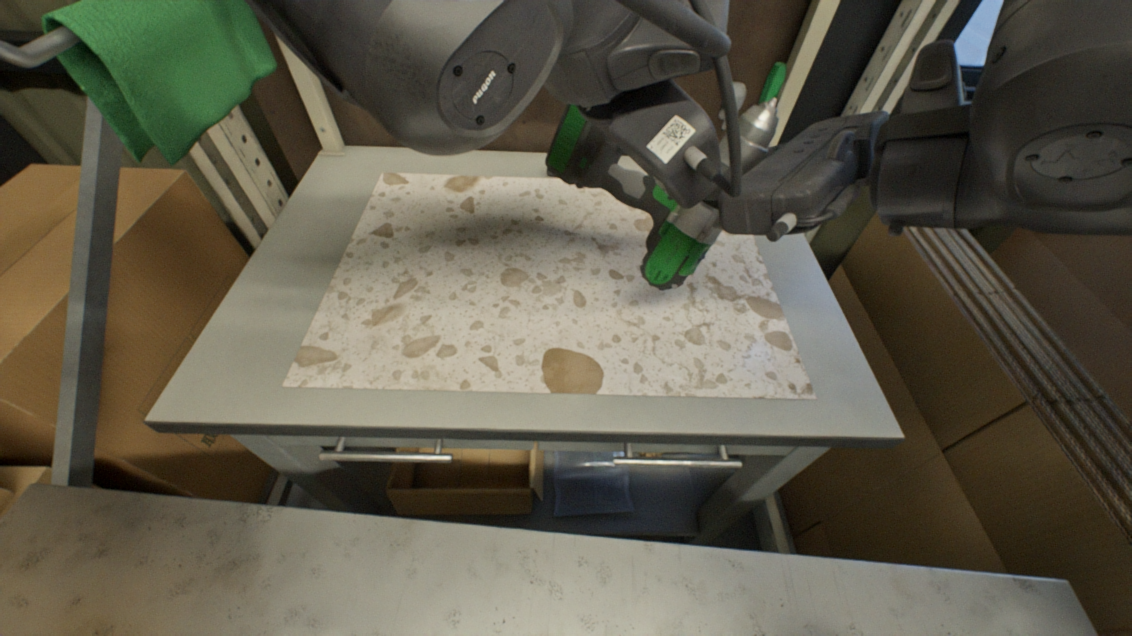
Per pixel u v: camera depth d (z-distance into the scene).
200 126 0.524
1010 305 0.692
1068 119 0.202
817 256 1.355
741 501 0.842
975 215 0.302
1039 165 0.227
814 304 0.674
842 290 0.991
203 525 0.453
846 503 0.972
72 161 1.132
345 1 0.191
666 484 1.106
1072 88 0.196
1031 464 0.586
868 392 0.579
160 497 0.468
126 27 0.436
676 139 0.305
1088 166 0.216
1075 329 0.860
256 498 1.094
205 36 0.530
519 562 0.442
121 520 0.453
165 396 0.539
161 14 0.472
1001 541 0.626
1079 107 0.197
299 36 0.243
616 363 0.592
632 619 0.416
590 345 0.609
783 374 0.591
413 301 0.646
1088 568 0.521
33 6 0.854
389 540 0.451
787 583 0.440
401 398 0.549
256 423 0.523
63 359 0.601
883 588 0.440
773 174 0.367
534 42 0.212
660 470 1.128
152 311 0.798
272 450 0.659
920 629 0.420
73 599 0.410
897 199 0.323
